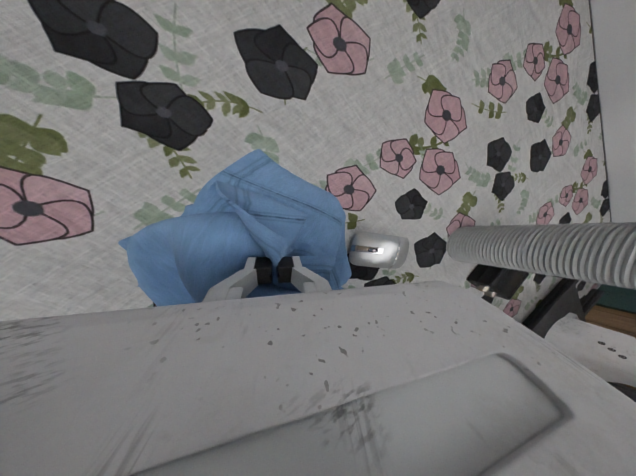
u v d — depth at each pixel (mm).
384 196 205
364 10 158
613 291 879
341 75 162
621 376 313
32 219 116
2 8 97
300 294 61
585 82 293
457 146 227
